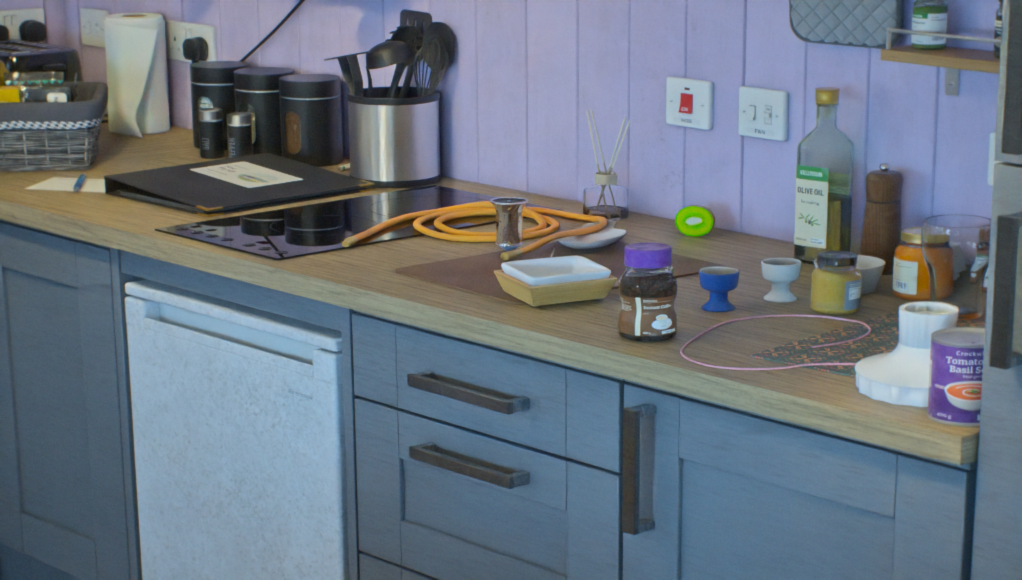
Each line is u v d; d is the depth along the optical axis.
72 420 3.922
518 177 3.916
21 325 3.972
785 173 3.500
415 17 4.006
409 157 3.943
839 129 3.408
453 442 3.214
